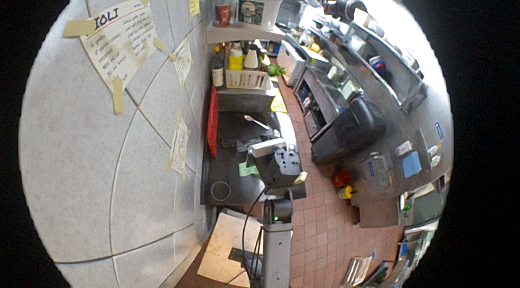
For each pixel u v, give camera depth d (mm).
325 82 1808
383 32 358
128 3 55
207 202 642
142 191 158
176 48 247
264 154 315
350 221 1319
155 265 131
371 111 778
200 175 597
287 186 259
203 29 470
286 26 2463
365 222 1062
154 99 194
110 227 78
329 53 1667
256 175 710
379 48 636
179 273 201
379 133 801
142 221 141
